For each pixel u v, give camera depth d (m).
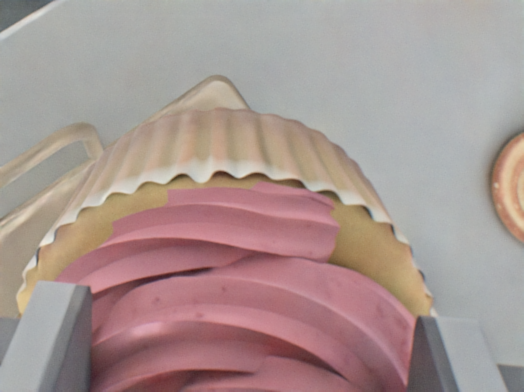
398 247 0.140
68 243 0.143
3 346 0.121
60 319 0.120
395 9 0.456
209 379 0.128
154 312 0.132
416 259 0.441
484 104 0.453
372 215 0.141
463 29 0.457
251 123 0.157
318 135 0.161
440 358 0.113
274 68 0.449
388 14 0.456
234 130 0.155
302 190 0.137
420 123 0.450
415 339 0.124
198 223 0.135
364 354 0.129
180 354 0.128
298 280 0.131
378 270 0.139
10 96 0.441
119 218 0.140
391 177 0.446
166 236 0.134
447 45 0.455
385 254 0.139
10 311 0.426
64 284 0.128
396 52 0.454
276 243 0.133
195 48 0.449
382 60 0.453
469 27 0.457
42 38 0.445
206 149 0.150
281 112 0.447
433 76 0.453
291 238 0.134
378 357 0.128
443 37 0.456
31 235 0.430
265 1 0.453
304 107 0.448
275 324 0.126
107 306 0.140
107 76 0.445
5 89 0.441
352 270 0.139
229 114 0.161
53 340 0.115
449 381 0.108
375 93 0.450
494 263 0.443
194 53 0.448
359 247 0.138
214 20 0.451
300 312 0.127
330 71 0.451
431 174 0.447
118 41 0.447
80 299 0.124
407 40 0.455
